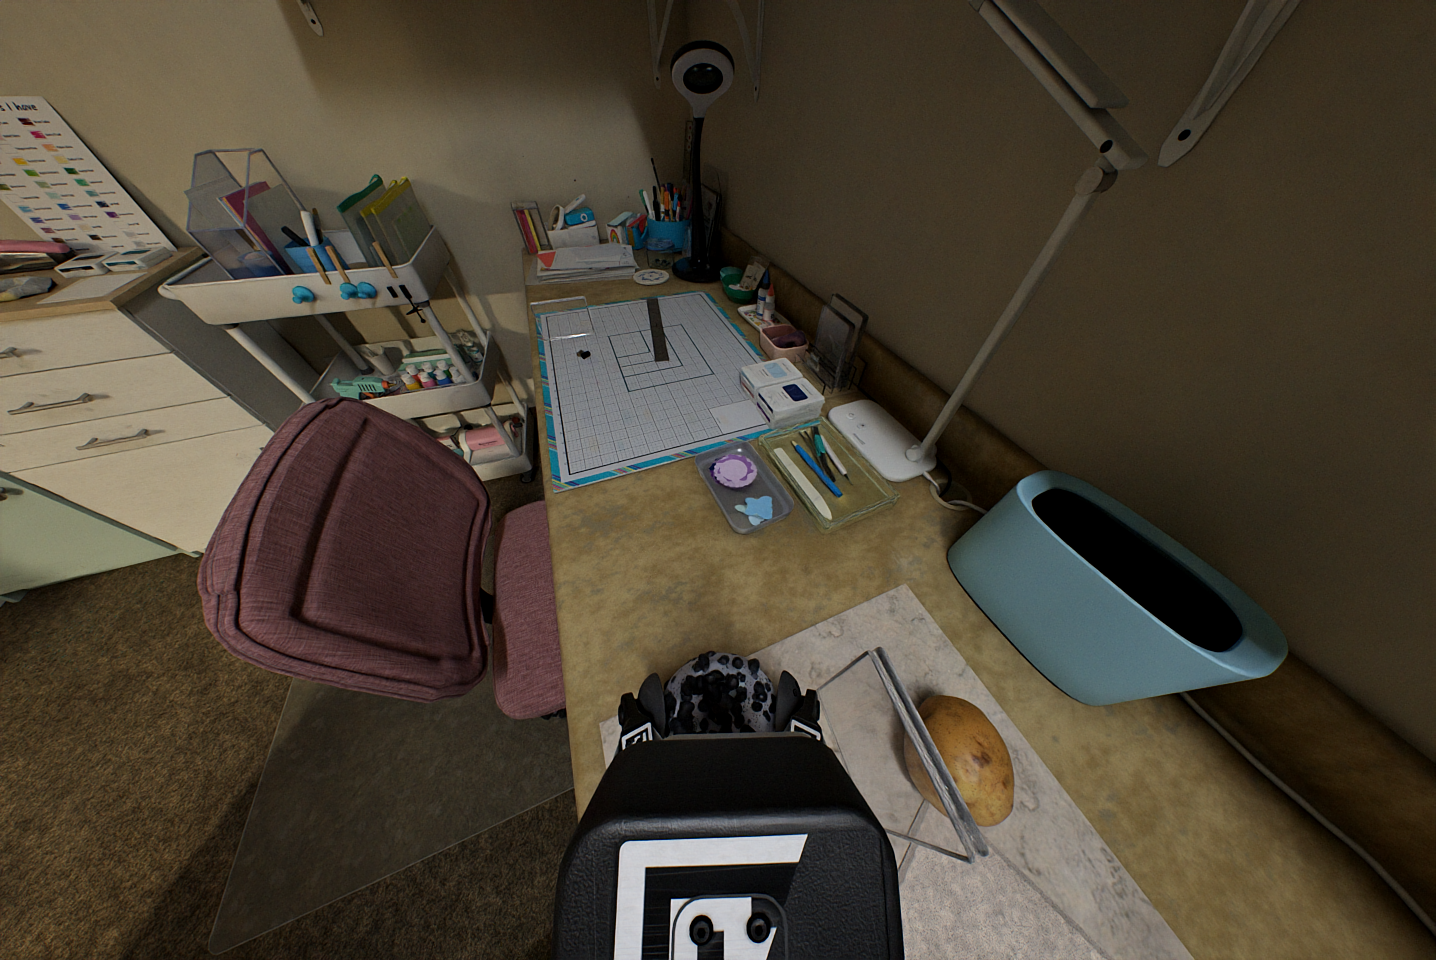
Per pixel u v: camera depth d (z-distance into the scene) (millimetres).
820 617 401
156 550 1100
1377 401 240
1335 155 230
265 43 760
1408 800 256
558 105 994
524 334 1385
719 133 979
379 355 1166
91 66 701
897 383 615
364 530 468
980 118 412
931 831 282
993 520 375
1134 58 297
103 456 873
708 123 1020
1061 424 423
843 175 623
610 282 1011
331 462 458
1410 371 227
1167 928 250
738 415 625
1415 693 253
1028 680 362
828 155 641
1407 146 209
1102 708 346
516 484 1431
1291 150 244
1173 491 348
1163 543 315
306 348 1156
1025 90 368
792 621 397
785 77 685
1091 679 323
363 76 838
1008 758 266
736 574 433
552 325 823
